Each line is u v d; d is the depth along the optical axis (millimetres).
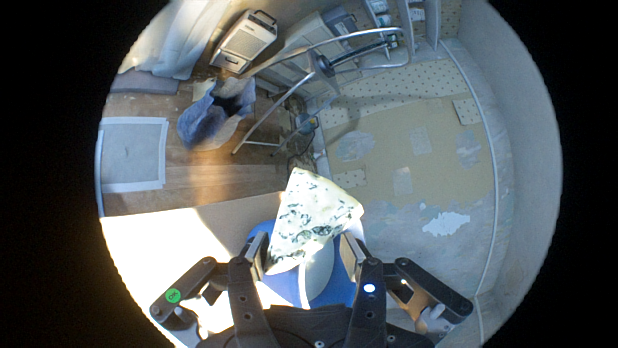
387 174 1503
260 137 1212
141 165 323
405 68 1290
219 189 813
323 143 1846
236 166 966
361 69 810
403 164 1415
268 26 643
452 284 1017
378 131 1527
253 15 508
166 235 117
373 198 1586
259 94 1247
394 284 63
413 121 1331
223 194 833
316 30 791
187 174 622
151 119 372
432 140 1246
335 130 1777
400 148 1422
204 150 700
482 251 870
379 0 549
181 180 579
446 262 1123
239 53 743
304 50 628
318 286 244
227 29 653
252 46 728
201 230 182
